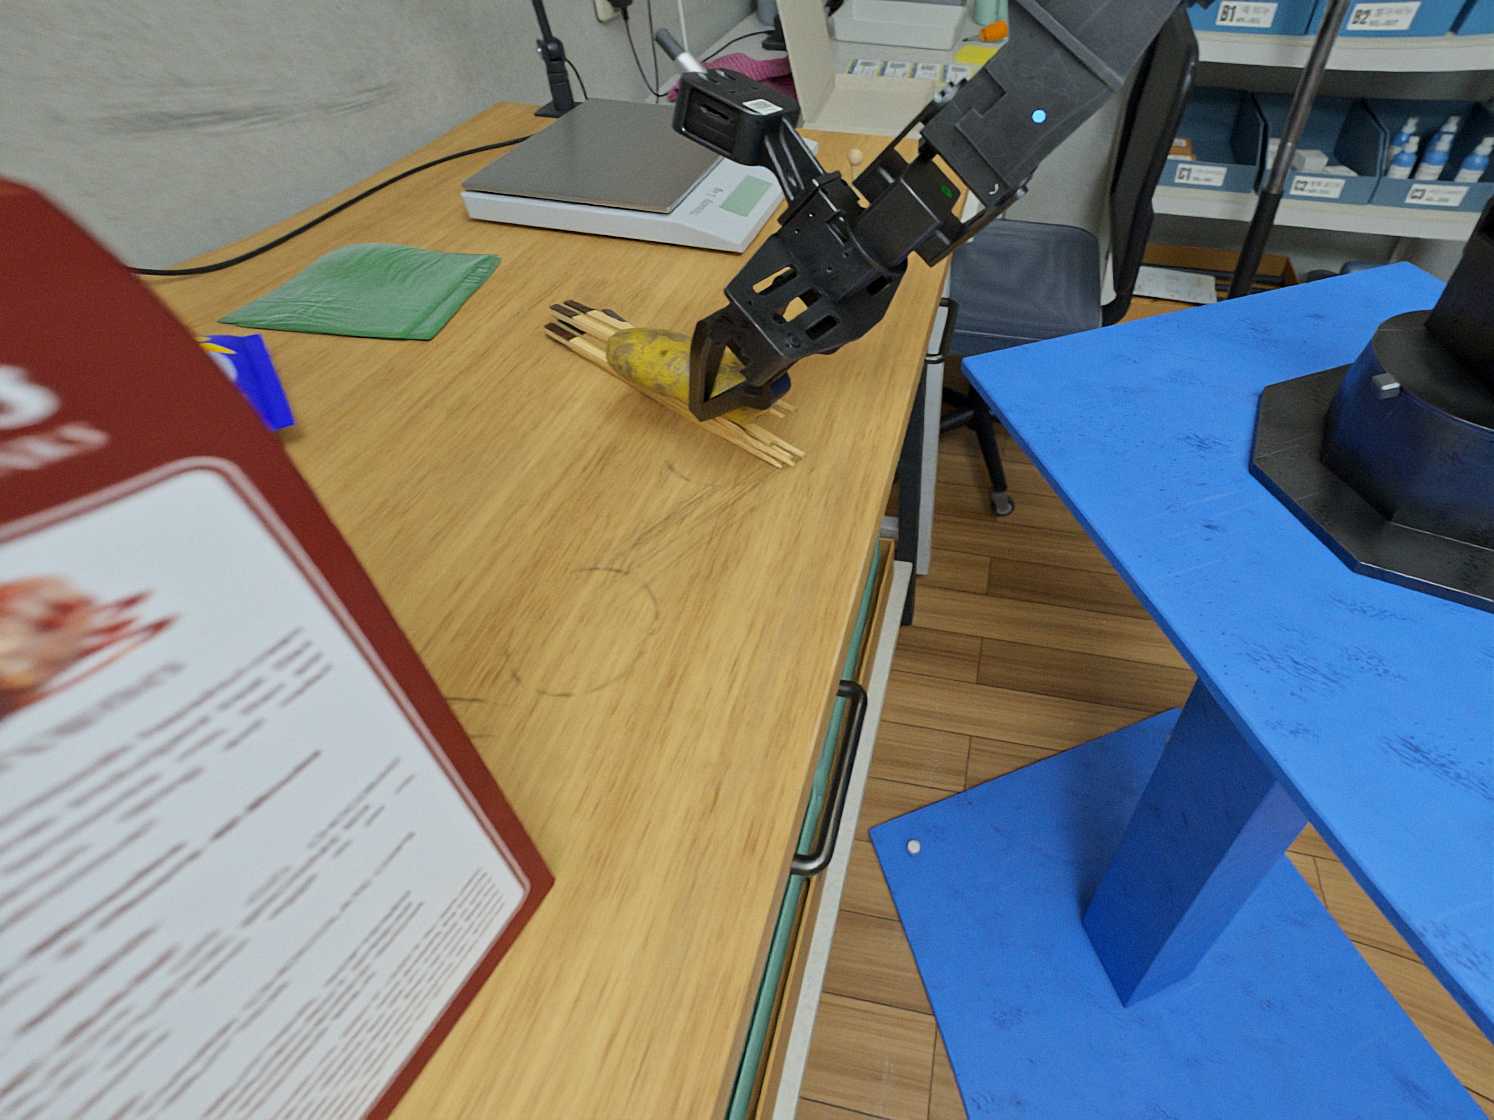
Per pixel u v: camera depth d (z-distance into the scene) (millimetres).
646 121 838
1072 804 1197
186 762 175
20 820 161
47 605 149
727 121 371
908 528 1272
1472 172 1718
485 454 510
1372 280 681
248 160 723
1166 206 1789
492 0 981
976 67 1530
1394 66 1547
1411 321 478
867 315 418
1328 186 1735
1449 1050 1033
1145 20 304
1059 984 1024
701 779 356
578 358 590
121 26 662
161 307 146
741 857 331
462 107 949
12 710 153
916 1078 965
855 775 1050
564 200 706
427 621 414
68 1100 192
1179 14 1199
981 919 1077
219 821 186
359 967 238
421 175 817
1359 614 416
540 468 501
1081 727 1306
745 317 350
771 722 377
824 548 458
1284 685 384
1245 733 373
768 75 1377
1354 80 1922
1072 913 1085
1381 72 1905
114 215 653
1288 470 485
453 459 505
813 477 502
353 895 225
